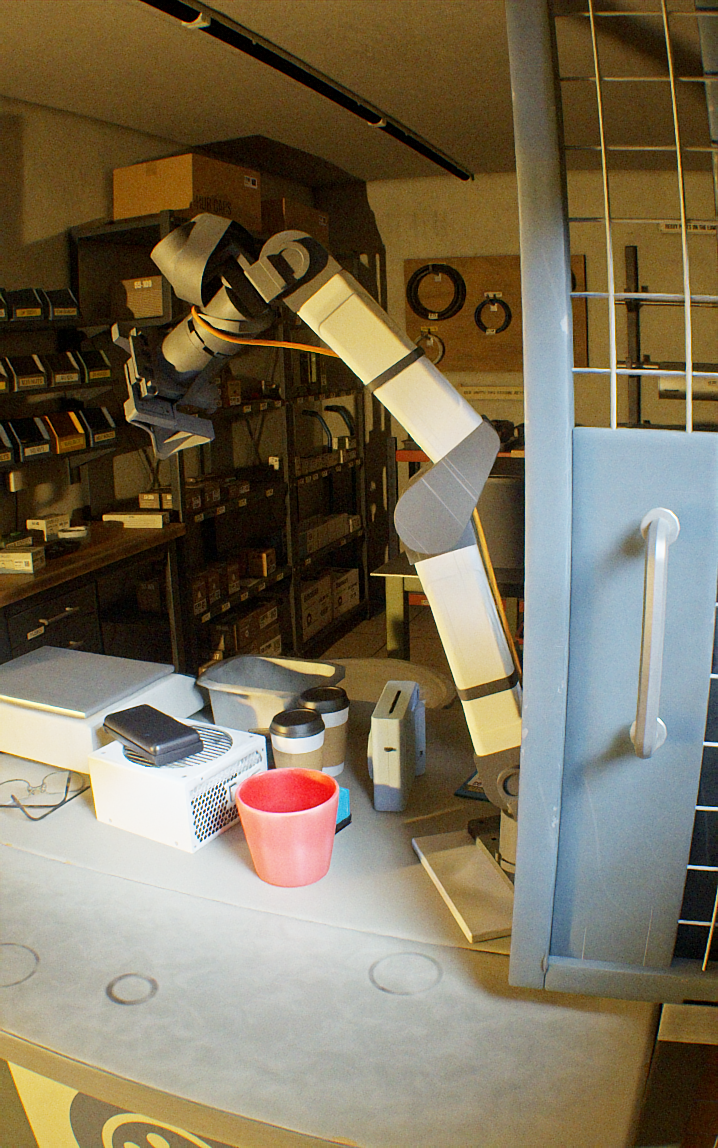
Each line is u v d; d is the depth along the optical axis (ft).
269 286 2.544
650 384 16.073
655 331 15.795
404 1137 1.908
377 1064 2.175
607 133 12.443
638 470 1.918
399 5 7.398
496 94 10.587
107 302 11.564
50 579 8.508
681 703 2.003
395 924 2.815
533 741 2.113
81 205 10.765
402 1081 2.107
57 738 3.868
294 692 4.125
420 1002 2.425
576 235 15.847
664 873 2.111
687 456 1.873
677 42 7.958
